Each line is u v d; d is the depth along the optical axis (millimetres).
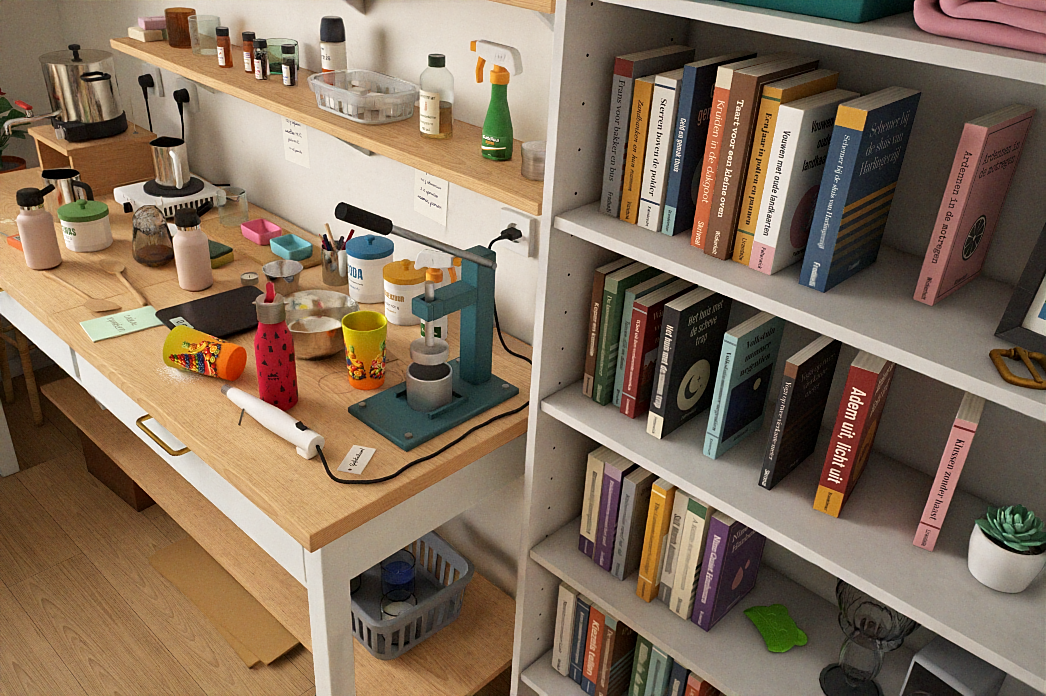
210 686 2148
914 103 1079
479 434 1544
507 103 1540
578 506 1654
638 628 1445
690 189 1219
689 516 1373
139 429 1764
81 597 2371
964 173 1006
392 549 1515
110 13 2676
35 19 2886
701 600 1421
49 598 2363
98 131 2374
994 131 993
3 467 2761
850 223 1074
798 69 1120
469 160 1564
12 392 3102
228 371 1621
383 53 1878
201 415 1551
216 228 2230
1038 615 1077
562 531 1625
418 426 1531
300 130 2184
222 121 2430
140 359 1700
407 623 1901
